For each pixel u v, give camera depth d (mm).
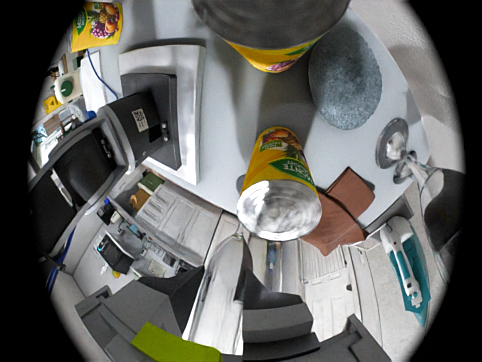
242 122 152
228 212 1943
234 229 1736
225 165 202
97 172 60
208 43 98
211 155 197
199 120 160
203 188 255
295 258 1590
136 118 100
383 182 133
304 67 96
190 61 100
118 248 971
